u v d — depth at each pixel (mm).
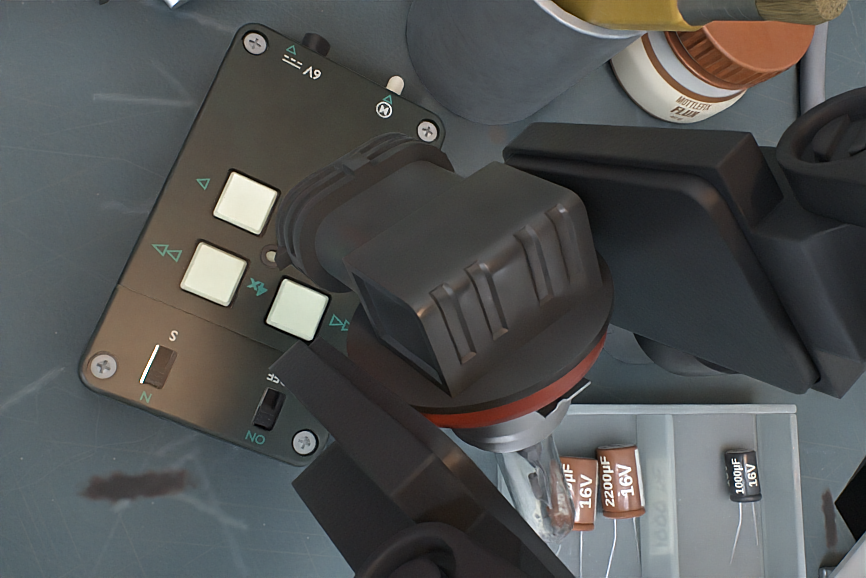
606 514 256
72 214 223
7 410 212
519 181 94
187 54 239
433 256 87
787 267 78
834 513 298
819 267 75
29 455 212
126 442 220
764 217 79
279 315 212
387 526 78
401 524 77
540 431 102
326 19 255
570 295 93
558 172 96
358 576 67
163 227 206
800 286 79
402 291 84
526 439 101
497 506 74
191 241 208
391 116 231
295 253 104
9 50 223
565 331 91
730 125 305
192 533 223
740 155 76
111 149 228
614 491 253
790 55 258
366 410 79
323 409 84
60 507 213
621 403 274
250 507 229
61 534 212
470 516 71
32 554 210
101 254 224
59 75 226
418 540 66
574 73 230
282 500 232
